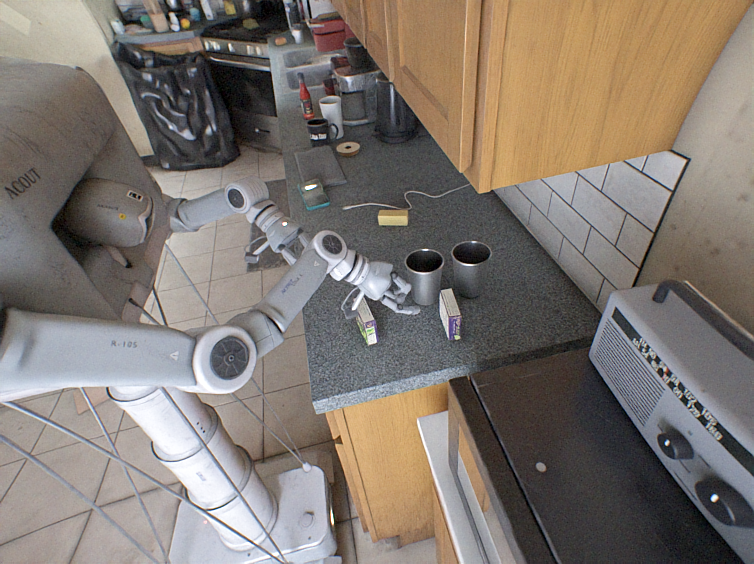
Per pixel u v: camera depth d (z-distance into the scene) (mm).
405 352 913
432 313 988
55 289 502
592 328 911
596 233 899
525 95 582
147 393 843
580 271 985
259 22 3528
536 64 560
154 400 854
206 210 975
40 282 488
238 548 1290
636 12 551
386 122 1647
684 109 651
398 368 884
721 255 653
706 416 429
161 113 3456
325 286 1098
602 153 668
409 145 1650
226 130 3700
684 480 482
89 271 626
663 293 504
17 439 1983
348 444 995
